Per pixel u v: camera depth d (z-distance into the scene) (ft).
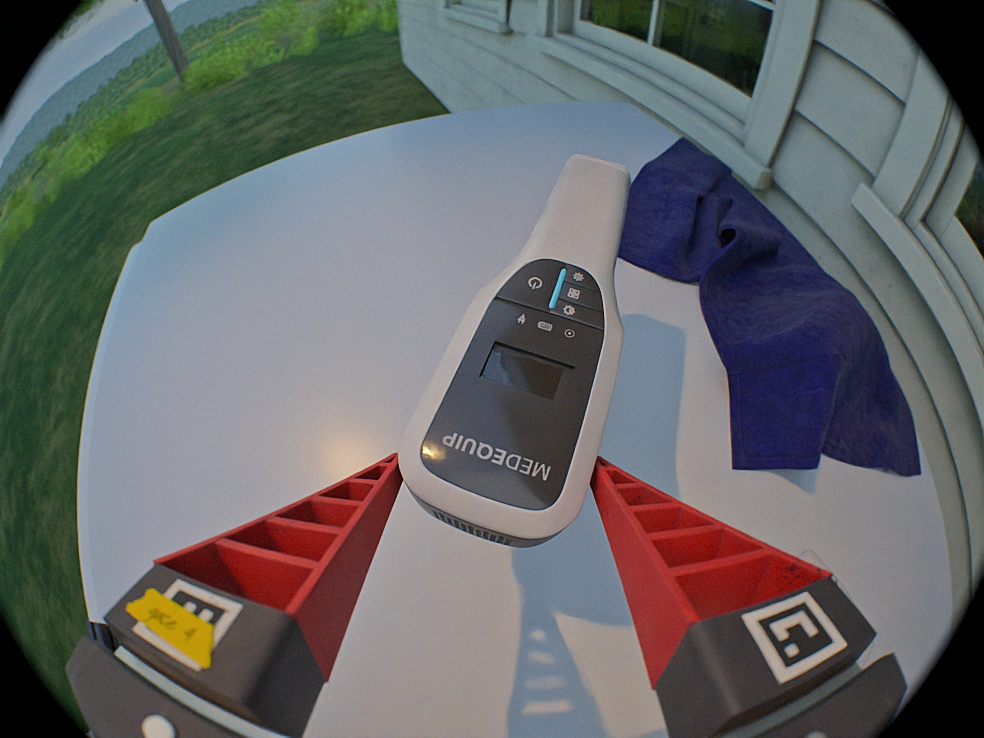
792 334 0.740
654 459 0.845
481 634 0.658
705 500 0.783
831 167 1.326
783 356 0.758
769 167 1.774
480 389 0.437
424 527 0.779
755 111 1.669
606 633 0.646
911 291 1.035
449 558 0.745
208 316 1.101
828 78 0.986
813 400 0.696
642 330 1.036
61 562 2.567
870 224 1.110
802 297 0.879
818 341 0.691
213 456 0.849
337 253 1.218
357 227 1.286
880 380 0.809
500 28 3.965
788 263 1.200
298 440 0.880
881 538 0.628
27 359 4.681
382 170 1.493
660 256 1.131
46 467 3.359
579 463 0.396
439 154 1.548
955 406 0.773
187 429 0.887
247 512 0.779
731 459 0.830
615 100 2.982
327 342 1.029
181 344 1.044
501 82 5.019
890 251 1.119
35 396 4.115
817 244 1.676
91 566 0.613
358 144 1.654
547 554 0.745
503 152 1.547
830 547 0.663
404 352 1.007
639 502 0.362
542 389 0.444
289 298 1.121
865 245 1.287
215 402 0.933
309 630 0.183
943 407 0.871
